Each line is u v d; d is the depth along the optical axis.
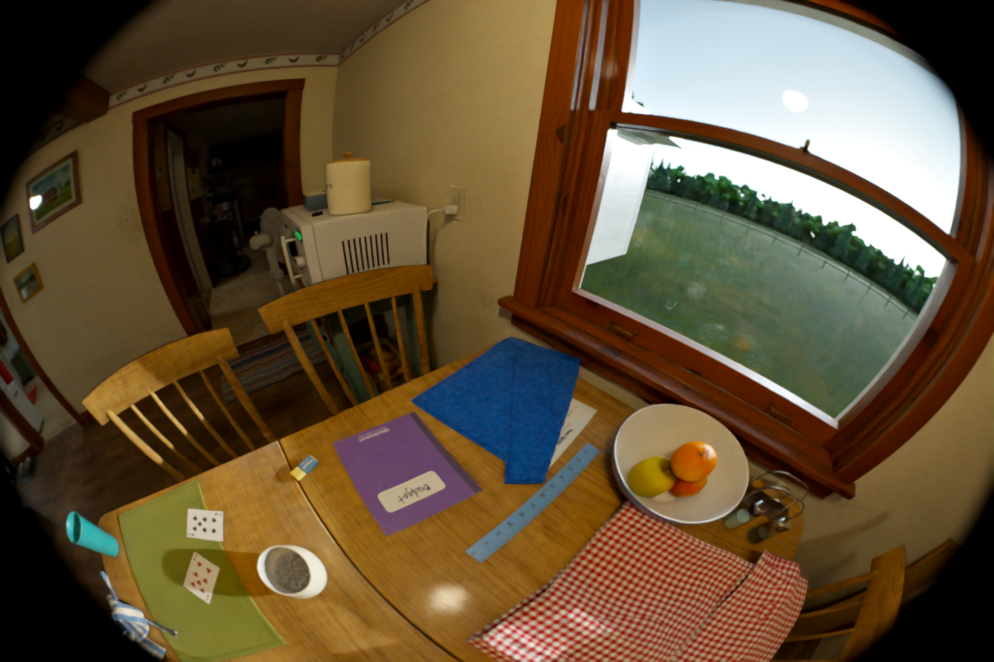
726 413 0.454
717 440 0.437
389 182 0.986
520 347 0.749
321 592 0.207
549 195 0.550
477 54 0.469
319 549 0.270
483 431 0.515
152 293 0.901
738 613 0.153
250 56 0.534
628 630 0.174
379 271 0.736
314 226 0.604
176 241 1.215
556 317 0.706
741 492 0.313
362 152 1.054
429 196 0.850
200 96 0.511
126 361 0.836
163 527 0.165
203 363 0.442
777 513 0.309
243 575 0.178
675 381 0.531
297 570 0.213
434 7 0.418
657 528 0.312
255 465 0.362
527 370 0.670
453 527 0.349
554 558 0.312
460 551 0.314
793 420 0.401
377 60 0.709
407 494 0.385
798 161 0.248
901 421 0.171
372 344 1.514
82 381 0.515
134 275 0.761
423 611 0.218
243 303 2.073
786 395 0.415
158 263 0.862
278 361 1.532
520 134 0.536
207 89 0.515
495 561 0.305
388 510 0.354
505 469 0.446
